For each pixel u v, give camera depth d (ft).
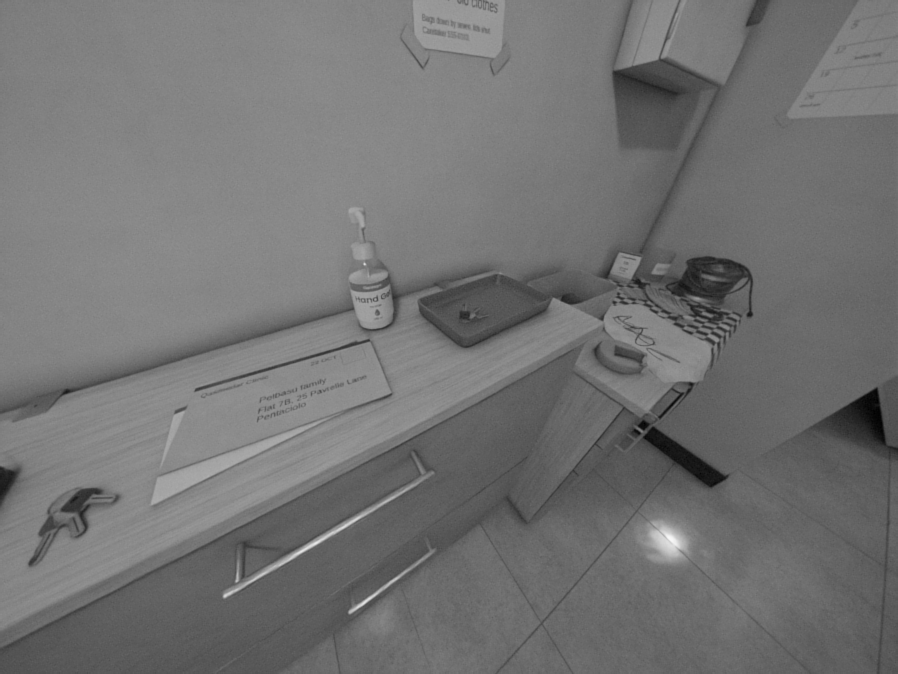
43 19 0.521
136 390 0.901
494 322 1.200
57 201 0.676
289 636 1.491
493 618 2.333
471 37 0.988
